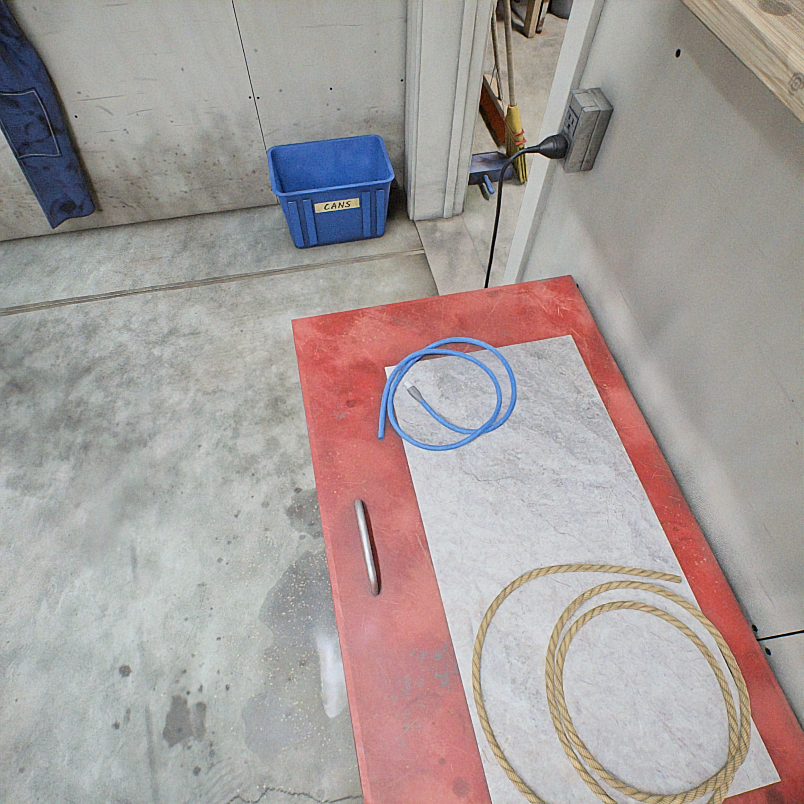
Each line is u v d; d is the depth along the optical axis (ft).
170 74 5.898
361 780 1.910
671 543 2.365
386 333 2.921
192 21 5.520
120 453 5.671
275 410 5.970
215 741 4.392
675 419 2.508
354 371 2.792
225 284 6.891
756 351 1.960
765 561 2.106
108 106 6.035
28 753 4.323
